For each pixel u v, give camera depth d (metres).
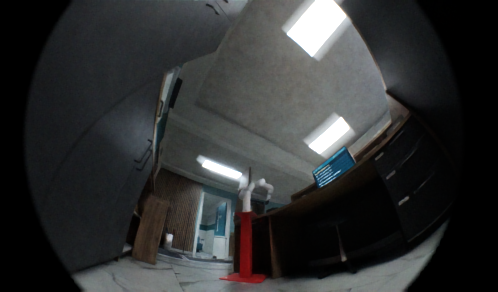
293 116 2.754
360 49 1.521
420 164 0.237
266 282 0.631
